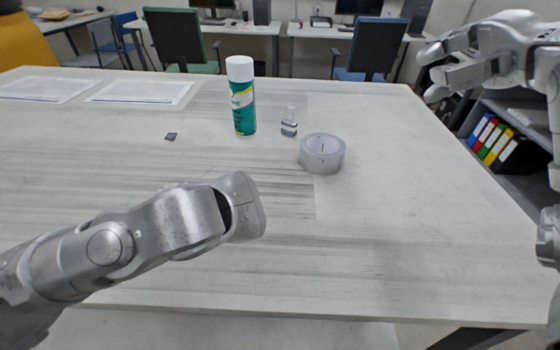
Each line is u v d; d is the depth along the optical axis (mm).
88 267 170
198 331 817
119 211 177
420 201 484
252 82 558
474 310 330
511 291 352
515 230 437
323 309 323
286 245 396
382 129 698
